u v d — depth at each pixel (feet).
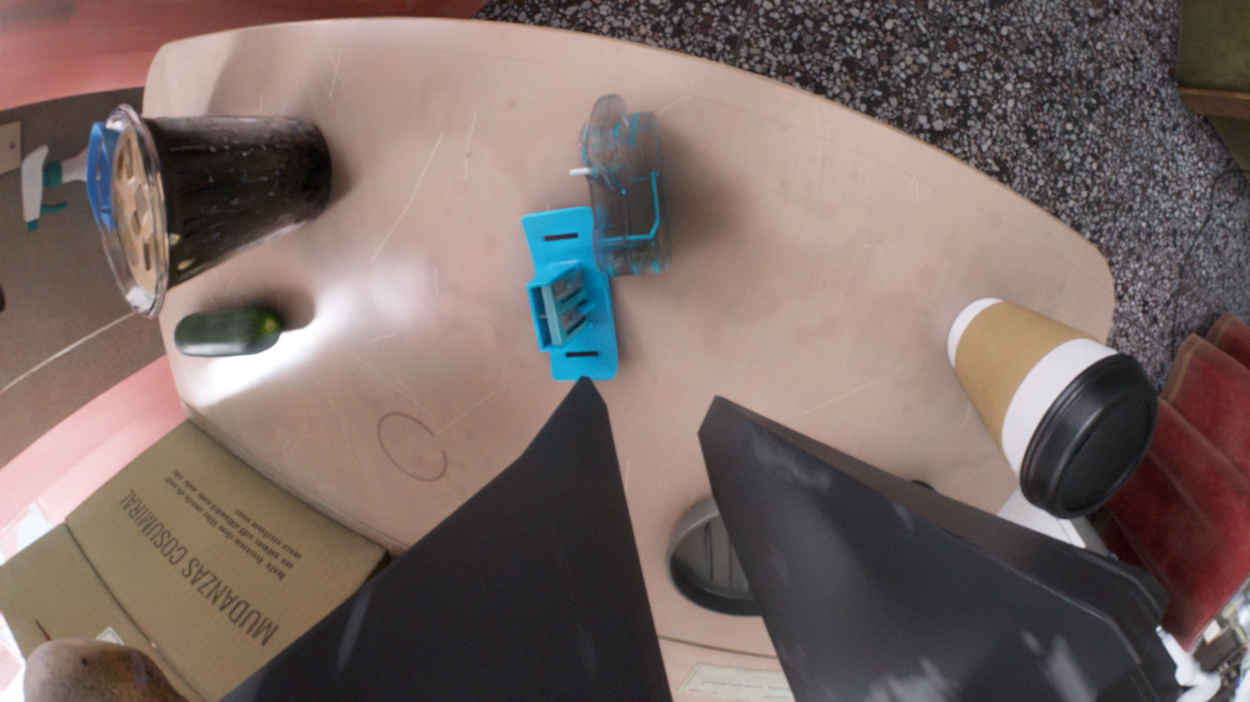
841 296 0.638
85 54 0.480
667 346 0.715
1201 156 1.715
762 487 0.222
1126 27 1.612
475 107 0.613
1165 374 2.600
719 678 1.128
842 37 2.370
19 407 0.596
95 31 0.486
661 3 2.482
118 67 0.632
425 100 0.618
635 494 0.848
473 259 0.711
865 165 0.560
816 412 0.718
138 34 0.677
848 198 0.582
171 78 0.649
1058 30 1.888
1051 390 0.344
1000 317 0.499
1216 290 2.079
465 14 2.535
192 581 0.707
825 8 2.311
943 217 0.563
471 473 0.906
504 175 0.649
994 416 0.441
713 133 0.581
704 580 0.915
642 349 0.724
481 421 0.841
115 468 0.909
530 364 0.770
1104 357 0.302
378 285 0.763
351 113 0.641
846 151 0.558
